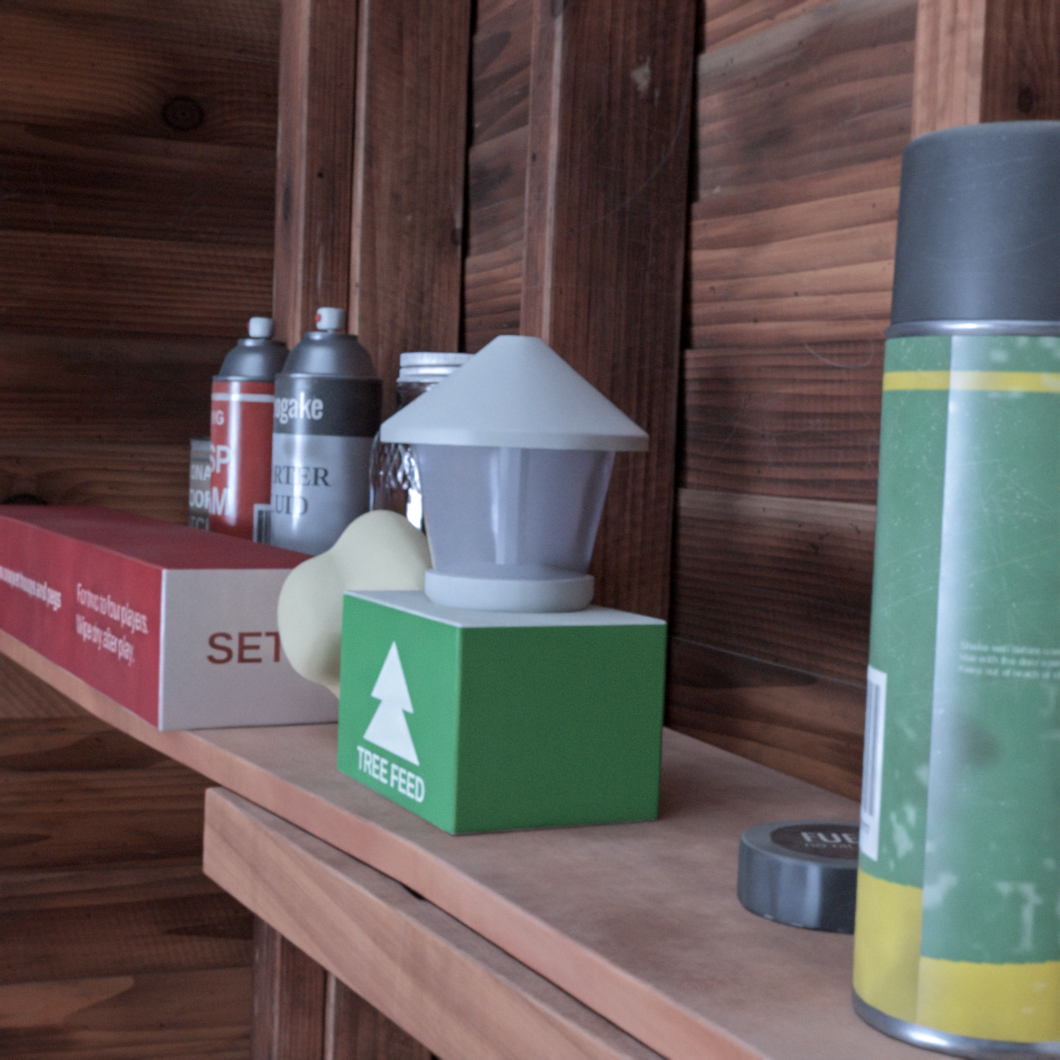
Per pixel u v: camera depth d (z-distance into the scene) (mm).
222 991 1491
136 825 1456
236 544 943
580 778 625
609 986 466
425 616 627
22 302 1394
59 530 999
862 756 865
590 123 1013
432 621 621
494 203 1366
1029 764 397
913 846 410
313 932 635
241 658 799
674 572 1063
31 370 1398
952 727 403
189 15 1430
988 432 396
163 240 1435
